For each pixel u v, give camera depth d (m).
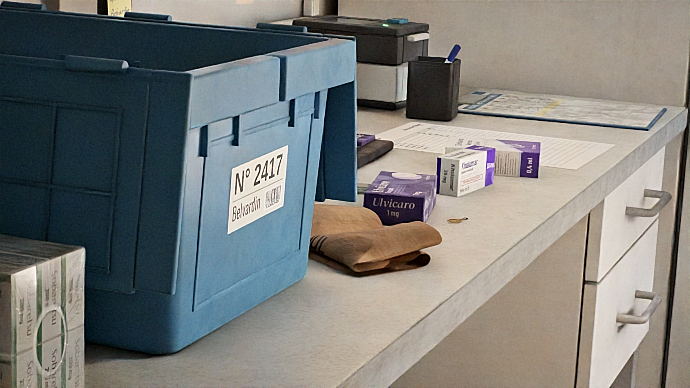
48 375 0.906
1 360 0.871
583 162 1.845
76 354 0.933
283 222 1.183
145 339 1.035
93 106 0.986
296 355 1.054
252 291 1.148
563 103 2.313
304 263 1.243
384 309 1.177
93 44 1.308
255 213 1.126
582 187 1.693
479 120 2.139
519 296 1.974
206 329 1.080
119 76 0.978
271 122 1.122
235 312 1.125
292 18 2.503
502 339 1.994
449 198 1.602
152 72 0.970
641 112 2.256
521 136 2.016
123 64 0.971
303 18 2.266
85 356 1.032
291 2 2.491
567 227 1.615
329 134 1.263
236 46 1.257
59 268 0.903
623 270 2.098
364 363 1.046
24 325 0.876
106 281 0.988
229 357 1.044
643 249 2.241
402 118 2.126
